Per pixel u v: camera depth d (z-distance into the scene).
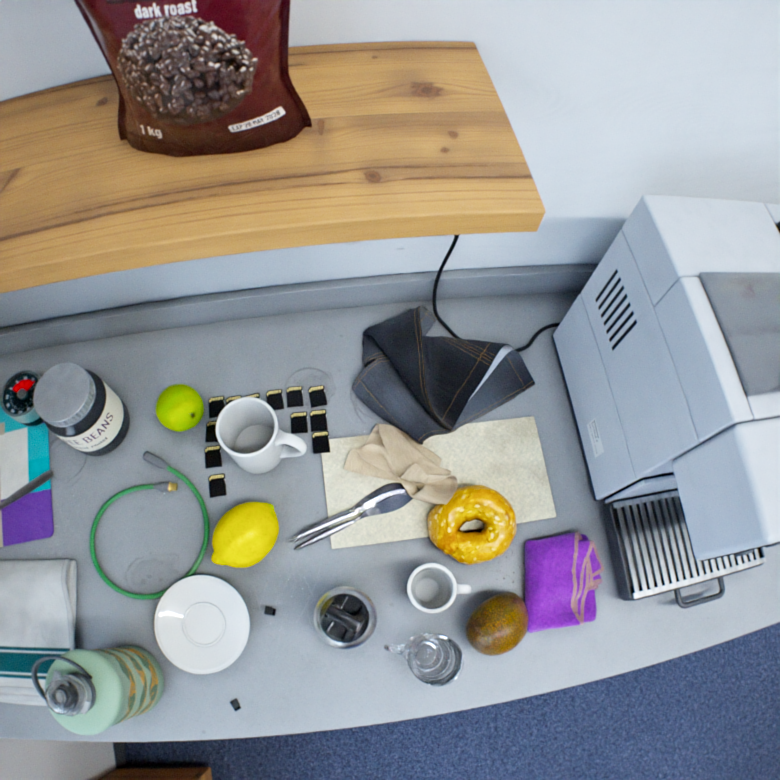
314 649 0.670
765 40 0.429
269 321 0.833
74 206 0.352
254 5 0.264
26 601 0.651
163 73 0.288
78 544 0.697
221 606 0.675
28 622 0.644
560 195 0.675
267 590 0.694
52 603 0.654
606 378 0.678
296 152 0.375
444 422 0.761
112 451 0.748
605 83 0.500
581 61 0.472
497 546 0.686
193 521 0.720
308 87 0.404
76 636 0.653
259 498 0.737
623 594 0.685
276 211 0.354
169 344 0.812
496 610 0.632
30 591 0.652
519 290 0.862
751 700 1.480
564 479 0.767
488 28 0.433
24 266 0.332
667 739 1.438
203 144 0.358
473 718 1.458
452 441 0.775
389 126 0.390
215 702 0.638
